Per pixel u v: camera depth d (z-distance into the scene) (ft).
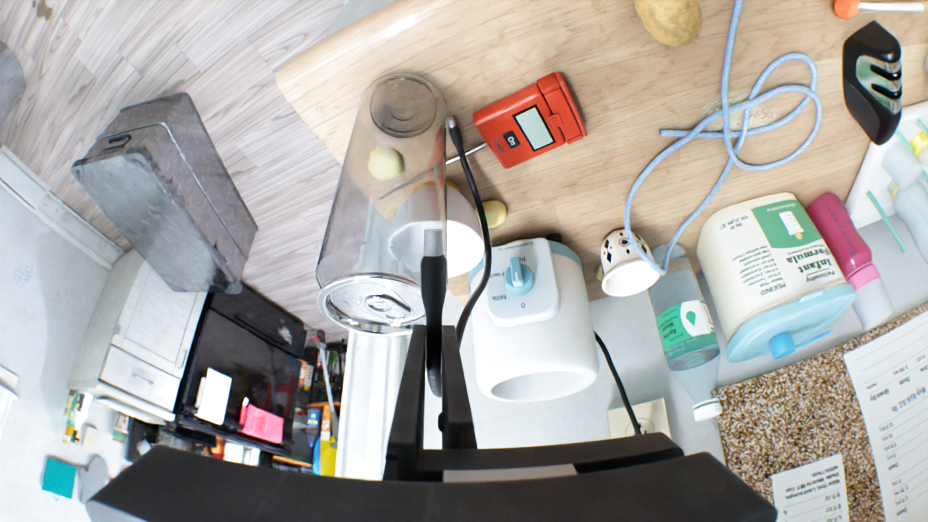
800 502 0.845
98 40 2.920
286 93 0.883
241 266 5.184
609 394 1.490
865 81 0.636
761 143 0.967
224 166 4.663
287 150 4.546
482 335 1.218
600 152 1.046
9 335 3.561
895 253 1.062
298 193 5.159
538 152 0.984
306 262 6.488
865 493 0.699
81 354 4.596
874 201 1.024
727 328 1.165
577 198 1.199
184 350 5.267
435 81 0.878
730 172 1.077
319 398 10.353
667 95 0.877
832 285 0.869
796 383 1.091
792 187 1.109
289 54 3.519
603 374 1.549
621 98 0.898
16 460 2.988
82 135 3.923
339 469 1.725
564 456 0.203
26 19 2.344
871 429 0.808
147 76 3.448
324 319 8.224
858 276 0.924
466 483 0.165
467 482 0.165
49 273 4.545
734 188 1.135
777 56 0.726
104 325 4.560
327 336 8.952
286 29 3.291
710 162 1.050
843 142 0.906
